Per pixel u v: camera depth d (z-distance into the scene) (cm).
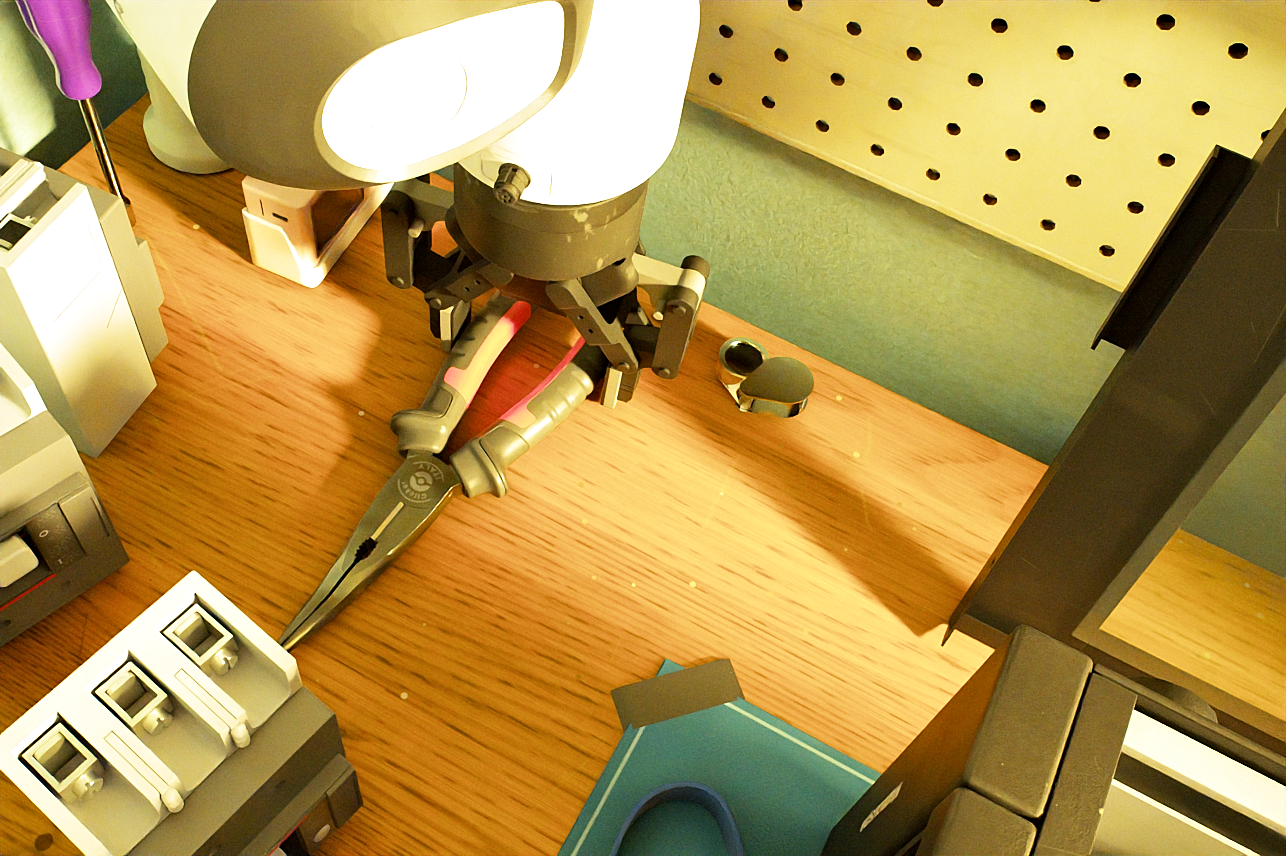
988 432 65.1
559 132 39.4
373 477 56.1
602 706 51.3
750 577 55.3
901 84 49.1
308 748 38.6
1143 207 48.2
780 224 61.3
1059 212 49.9
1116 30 43.2
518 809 48.6
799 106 52.3
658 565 55.1
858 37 48.4
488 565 54.3
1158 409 45.5
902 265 59.4
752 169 59.5
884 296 61.5
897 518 57.7
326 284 61.8
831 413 60.7
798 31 49.6
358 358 59.6
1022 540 51.3
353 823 47.7
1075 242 50.6
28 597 47.2
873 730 51.9
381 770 48.9
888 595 55.5
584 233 45.2
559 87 34.2
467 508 55.7
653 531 56.0
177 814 36.5
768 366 60.1
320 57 28.8
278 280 61.7
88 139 70.4
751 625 54.0
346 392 58.4
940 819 30.0
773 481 58.2
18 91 63.9
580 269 47.2
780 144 57.5
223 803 36.8
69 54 52.6
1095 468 48.0
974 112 48.4
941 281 58.9
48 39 51.5
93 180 64.0
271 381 58.3
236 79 29.1
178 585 38.4
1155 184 46.9
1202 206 40.9
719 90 53.8
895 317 62.2
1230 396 44.1
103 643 50.5
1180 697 33.5
